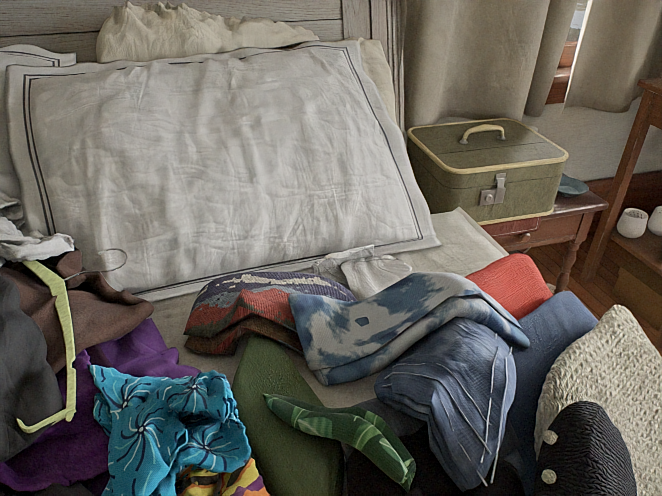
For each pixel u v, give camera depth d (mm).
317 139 1020
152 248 911
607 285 2028
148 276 925
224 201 935
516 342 764
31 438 616
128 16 1128
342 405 774
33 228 913
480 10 1514
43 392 639
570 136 2003
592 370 682
